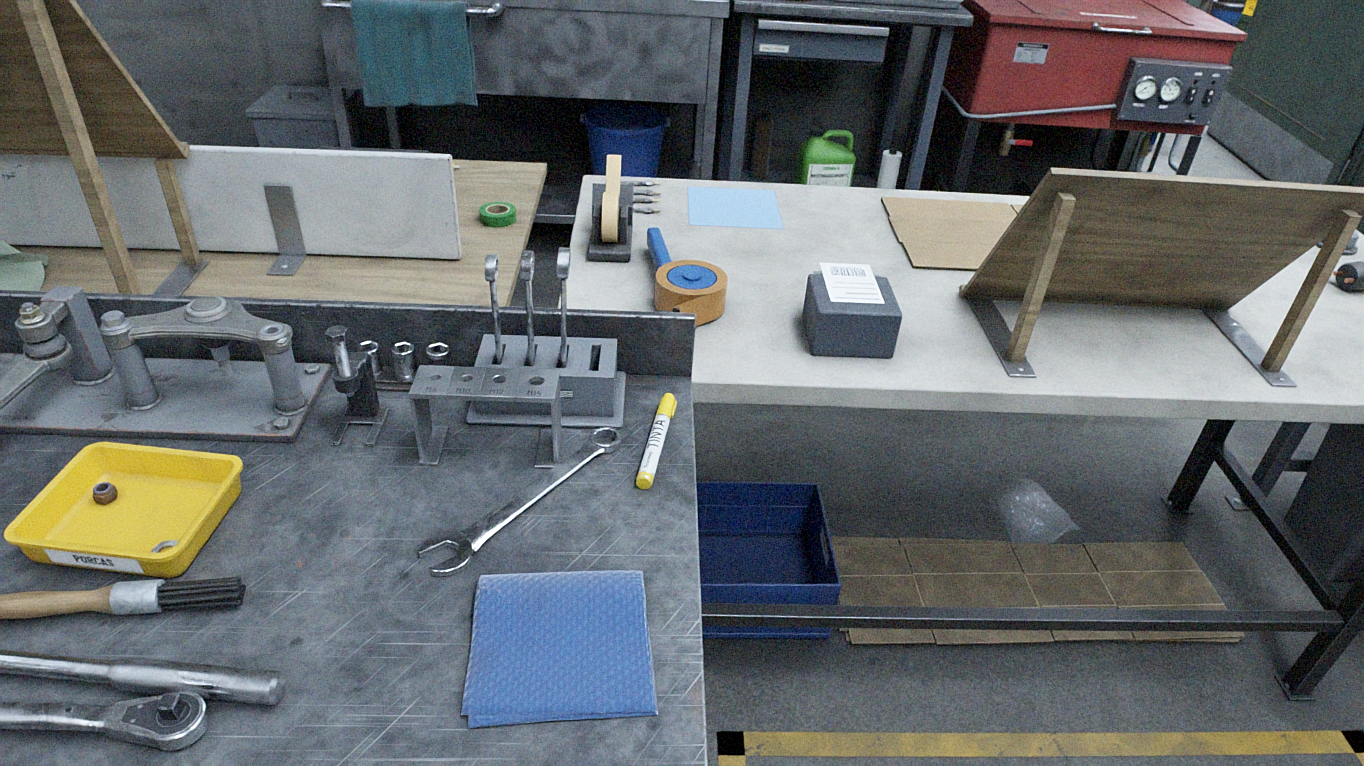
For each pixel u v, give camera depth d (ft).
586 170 10.556
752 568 6.436
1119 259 4.253
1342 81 11.970
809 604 5.749
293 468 2.827
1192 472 6.979
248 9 9.933
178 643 2.264
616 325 3.218
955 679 5.774
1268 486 7.133
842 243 5.092
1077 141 11.098
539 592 2.396
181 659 2.226
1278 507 7.332
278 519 2.642
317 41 10.171
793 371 4.013
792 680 5.703
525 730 2.130
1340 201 3.754
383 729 2.107
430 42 8.115
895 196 5.687
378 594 2.437
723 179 10.818
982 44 8.690
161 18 9.958
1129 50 8.610
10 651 2.135
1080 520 7.074
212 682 2.095
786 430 7.800
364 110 10.674
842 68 10.504
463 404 3.147
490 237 4.762
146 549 2.501
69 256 4.362
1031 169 11.315
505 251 4.643
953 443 7.786
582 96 8.707
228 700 2.111
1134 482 7.493
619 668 2.271
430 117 10.749
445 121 10.784
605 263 4.734
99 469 2.707
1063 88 8.831
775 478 7.280
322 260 4.461
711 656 5.819
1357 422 4.137
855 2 8.406
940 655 5.925
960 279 4.823
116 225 3.639
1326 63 12.295
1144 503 7.282
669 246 4.936
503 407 3.070
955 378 4.043
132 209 4.300
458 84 8.329
